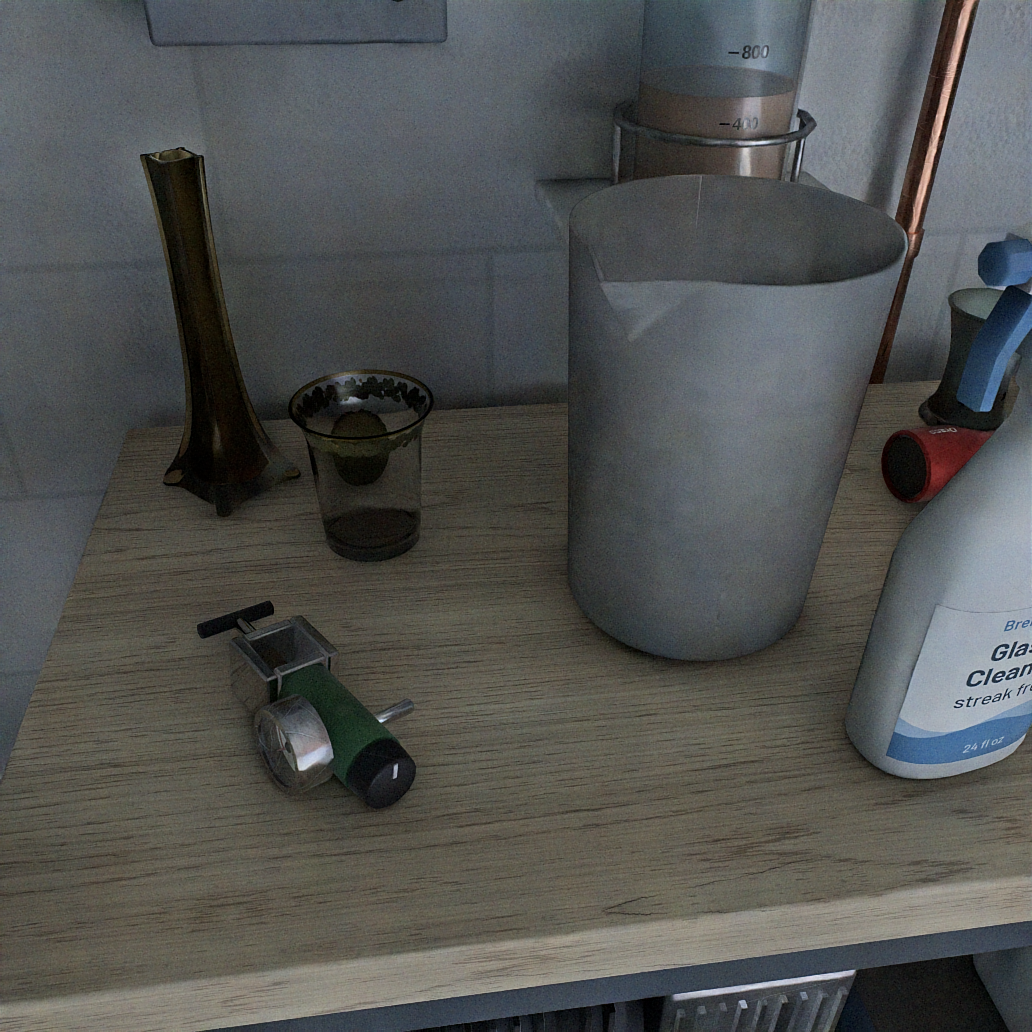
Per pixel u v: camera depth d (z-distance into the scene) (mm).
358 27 597
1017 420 407
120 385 799
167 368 796
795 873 447
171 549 642
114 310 762
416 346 816
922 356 892
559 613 594
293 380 818
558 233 667
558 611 595
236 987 407
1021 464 405
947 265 842
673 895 437
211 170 713
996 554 414
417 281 783
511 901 434
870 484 714
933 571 427
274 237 747
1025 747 510
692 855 454
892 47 731
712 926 431
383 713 498
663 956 440
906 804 479
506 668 554
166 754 501
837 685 546
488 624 585
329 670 517
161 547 644
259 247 750
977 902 452
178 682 543
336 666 519
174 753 501
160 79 674
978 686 452
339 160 722
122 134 691
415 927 423
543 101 718
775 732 517
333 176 728
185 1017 414
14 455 821
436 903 433
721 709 530
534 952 423
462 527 666
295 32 594
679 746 508
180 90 680
